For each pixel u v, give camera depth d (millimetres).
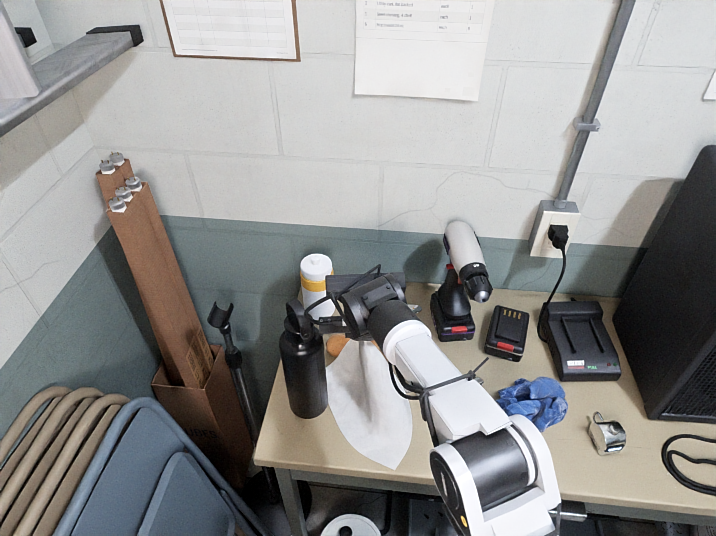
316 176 1017
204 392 1309
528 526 417
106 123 988
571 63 811
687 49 777
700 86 812
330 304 1075
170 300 1106
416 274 1175
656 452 872
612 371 958
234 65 877
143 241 971
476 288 853
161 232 1041
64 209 953
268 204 1081
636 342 963
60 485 829
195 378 1280
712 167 762
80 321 1027
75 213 985
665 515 901
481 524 412
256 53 853
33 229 877
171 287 1115
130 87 929
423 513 1587
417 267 1159
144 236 973
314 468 865
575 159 899
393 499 1695
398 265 1161
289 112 927
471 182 985
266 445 885
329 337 1064
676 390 840
